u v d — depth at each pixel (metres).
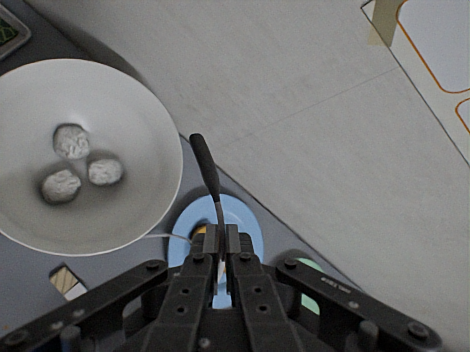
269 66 0.309
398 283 0.583
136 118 0.403
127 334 0.109
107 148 0.415
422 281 0.531
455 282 0.482
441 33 0.213
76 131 0.378
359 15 0.230
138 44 0.374
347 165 0.376
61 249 0.294
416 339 0.082
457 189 0.324
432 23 0.211
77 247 0.310
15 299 0.332
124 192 0.405
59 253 0.283
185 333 0.074
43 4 0.397
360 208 0.438
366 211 0.437
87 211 0.380
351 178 0.393
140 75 0.425
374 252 0.527
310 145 0.378
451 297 0.529
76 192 0.371
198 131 0.474
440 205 0.356
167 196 0.370
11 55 0.373
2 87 0.291
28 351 0.077
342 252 0.587
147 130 0.407
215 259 0.134
